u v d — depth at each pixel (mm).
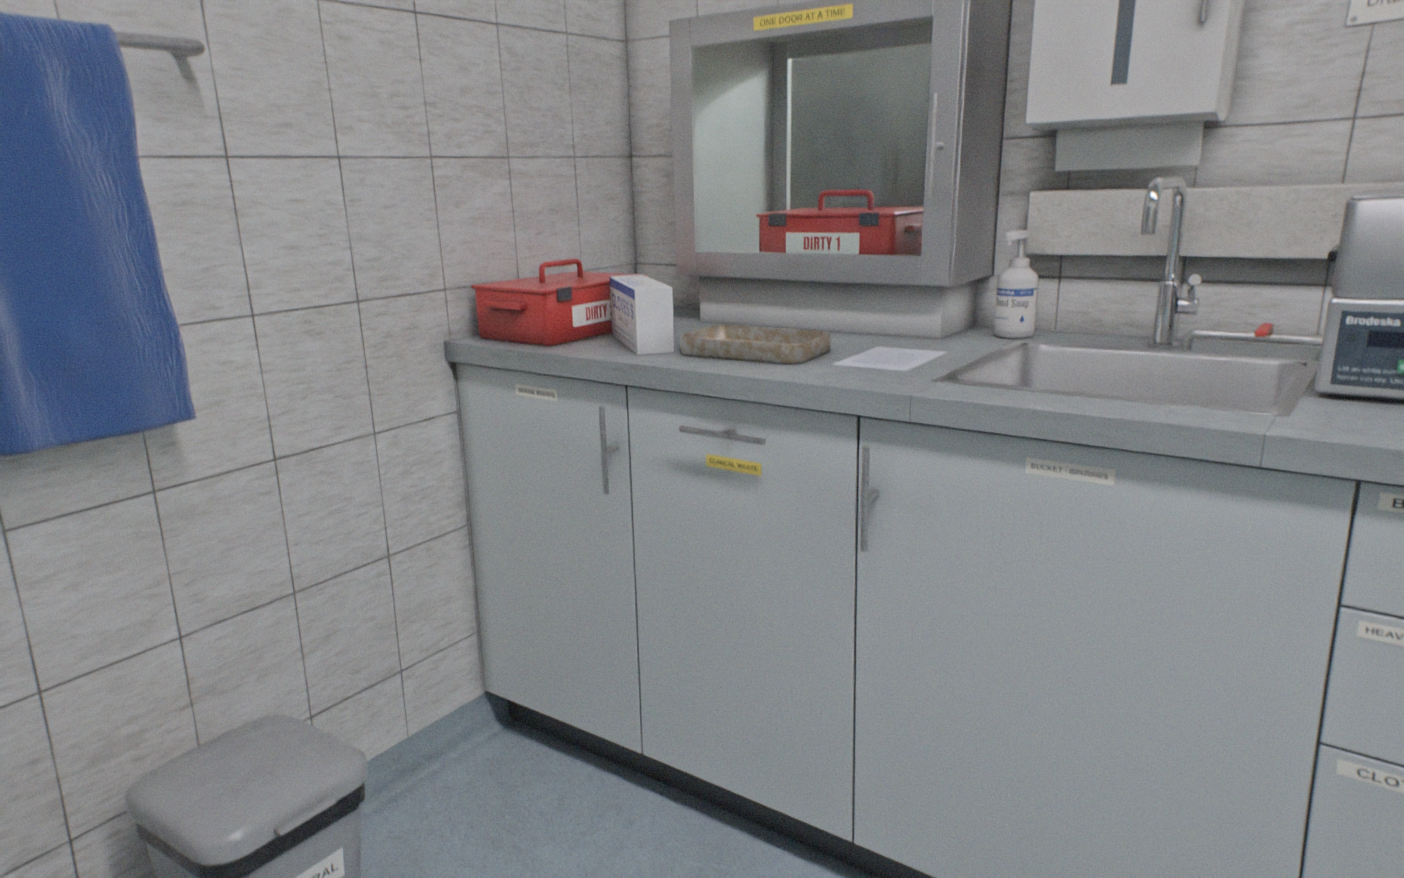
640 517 1778
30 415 1314
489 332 1941
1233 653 1236
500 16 1962
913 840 1588
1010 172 1831
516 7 1991
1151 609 1281
